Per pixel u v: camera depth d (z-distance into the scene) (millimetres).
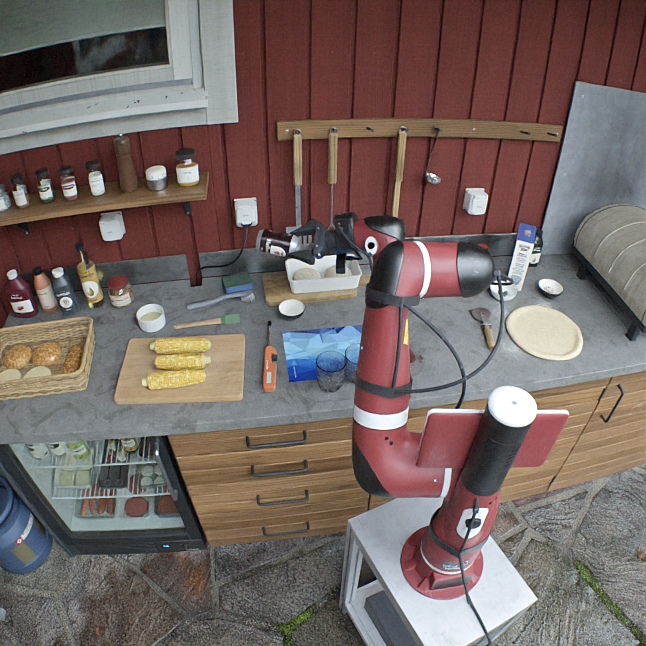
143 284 1734
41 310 1613
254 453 1437
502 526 1990
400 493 971
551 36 1394
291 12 1256
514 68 1451
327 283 1664
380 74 1418
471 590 1095
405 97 1477
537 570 1824
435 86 1472
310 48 1339
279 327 1573
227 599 1733
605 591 1711
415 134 1540
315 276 1685
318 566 1860
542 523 1991
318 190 1644
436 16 1316
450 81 1460
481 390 1386
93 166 1341
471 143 1613
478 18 1334
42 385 1278
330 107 1465
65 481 1648
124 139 1320
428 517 1257
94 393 1336
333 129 1458
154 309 1584
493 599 1074
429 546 1049
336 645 1611
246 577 1813
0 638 1466
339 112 1480
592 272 1718
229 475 1490
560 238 1909
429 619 1042
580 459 1855
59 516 1630
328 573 1838
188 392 1327
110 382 1371
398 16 1314
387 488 964
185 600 1716
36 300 1656
